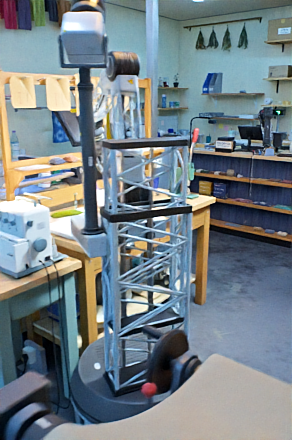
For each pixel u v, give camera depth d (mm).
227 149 4164
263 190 4169
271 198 4134
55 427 450
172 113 6782
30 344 2193
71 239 1918
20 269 1629
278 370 2205
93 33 1254
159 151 2847
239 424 588
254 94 5719
